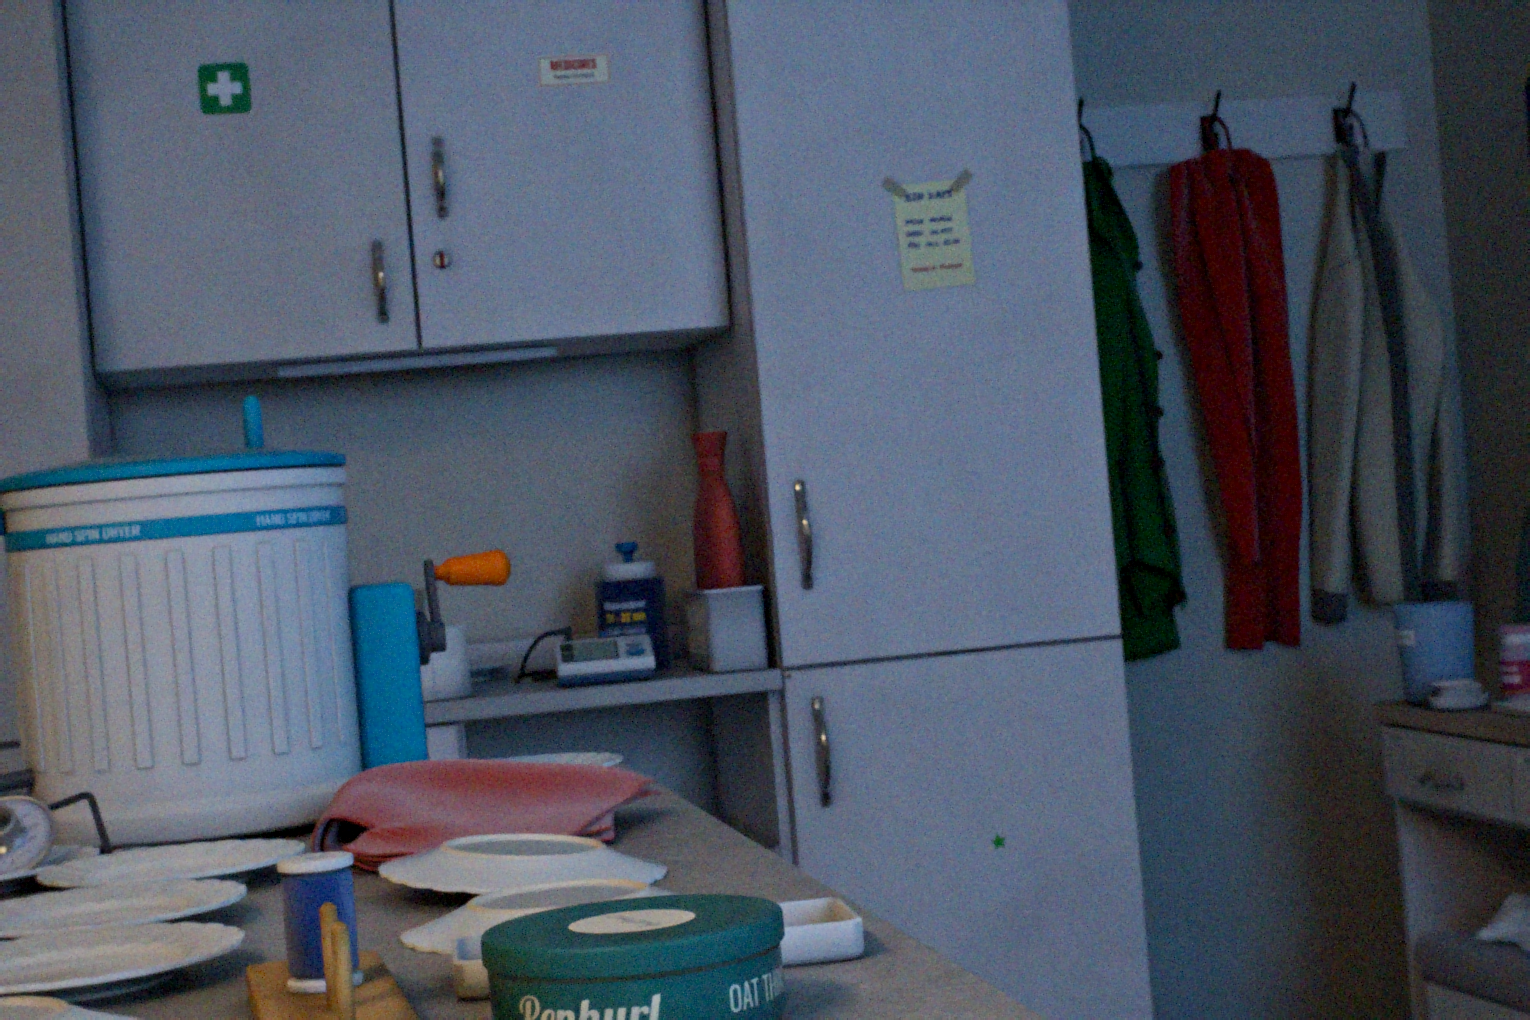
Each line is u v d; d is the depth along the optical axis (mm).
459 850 1500
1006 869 3671
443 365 3753
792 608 3620
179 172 3612
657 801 1900
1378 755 4342
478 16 3695
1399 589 4189
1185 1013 4270
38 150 3439
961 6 3682
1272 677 4310
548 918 1097
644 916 1079
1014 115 3694
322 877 1124
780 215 3627
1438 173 4382
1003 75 3692
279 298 3635
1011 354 3687
